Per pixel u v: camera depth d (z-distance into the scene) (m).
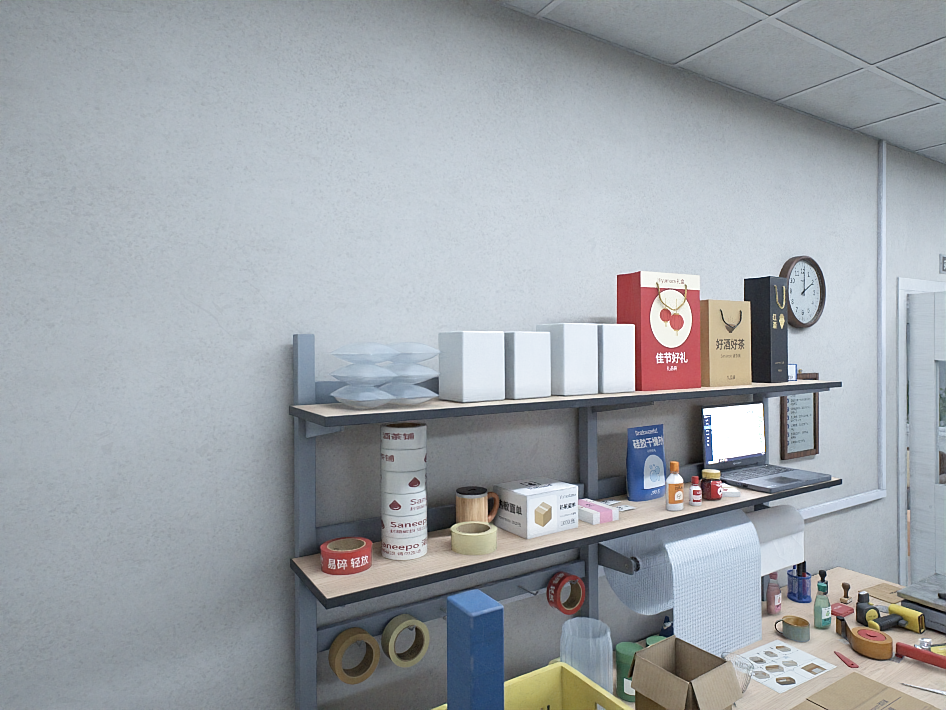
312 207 1.411
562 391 1.512
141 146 1.224
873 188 2.835
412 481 1.309
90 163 1.178
